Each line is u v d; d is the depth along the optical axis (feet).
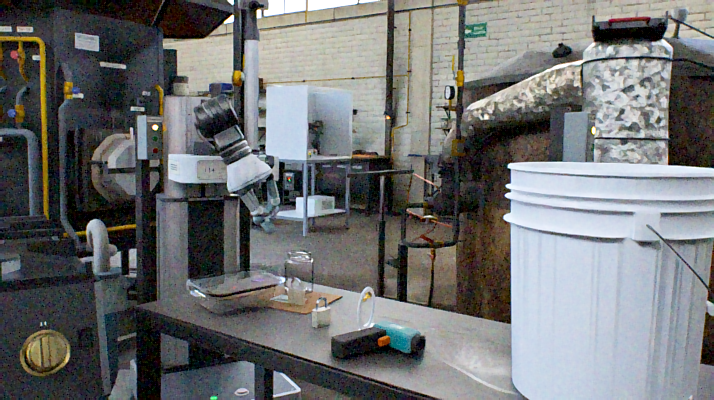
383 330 3.639
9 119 8.830
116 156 9.119
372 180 27.618
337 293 4.902
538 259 2.842
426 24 27.750
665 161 7.176
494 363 3.424
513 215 3.065
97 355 2.808
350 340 3.485
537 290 2.861
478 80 9.852
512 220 3.031
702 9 21.330
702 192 2.616
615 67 7.069
